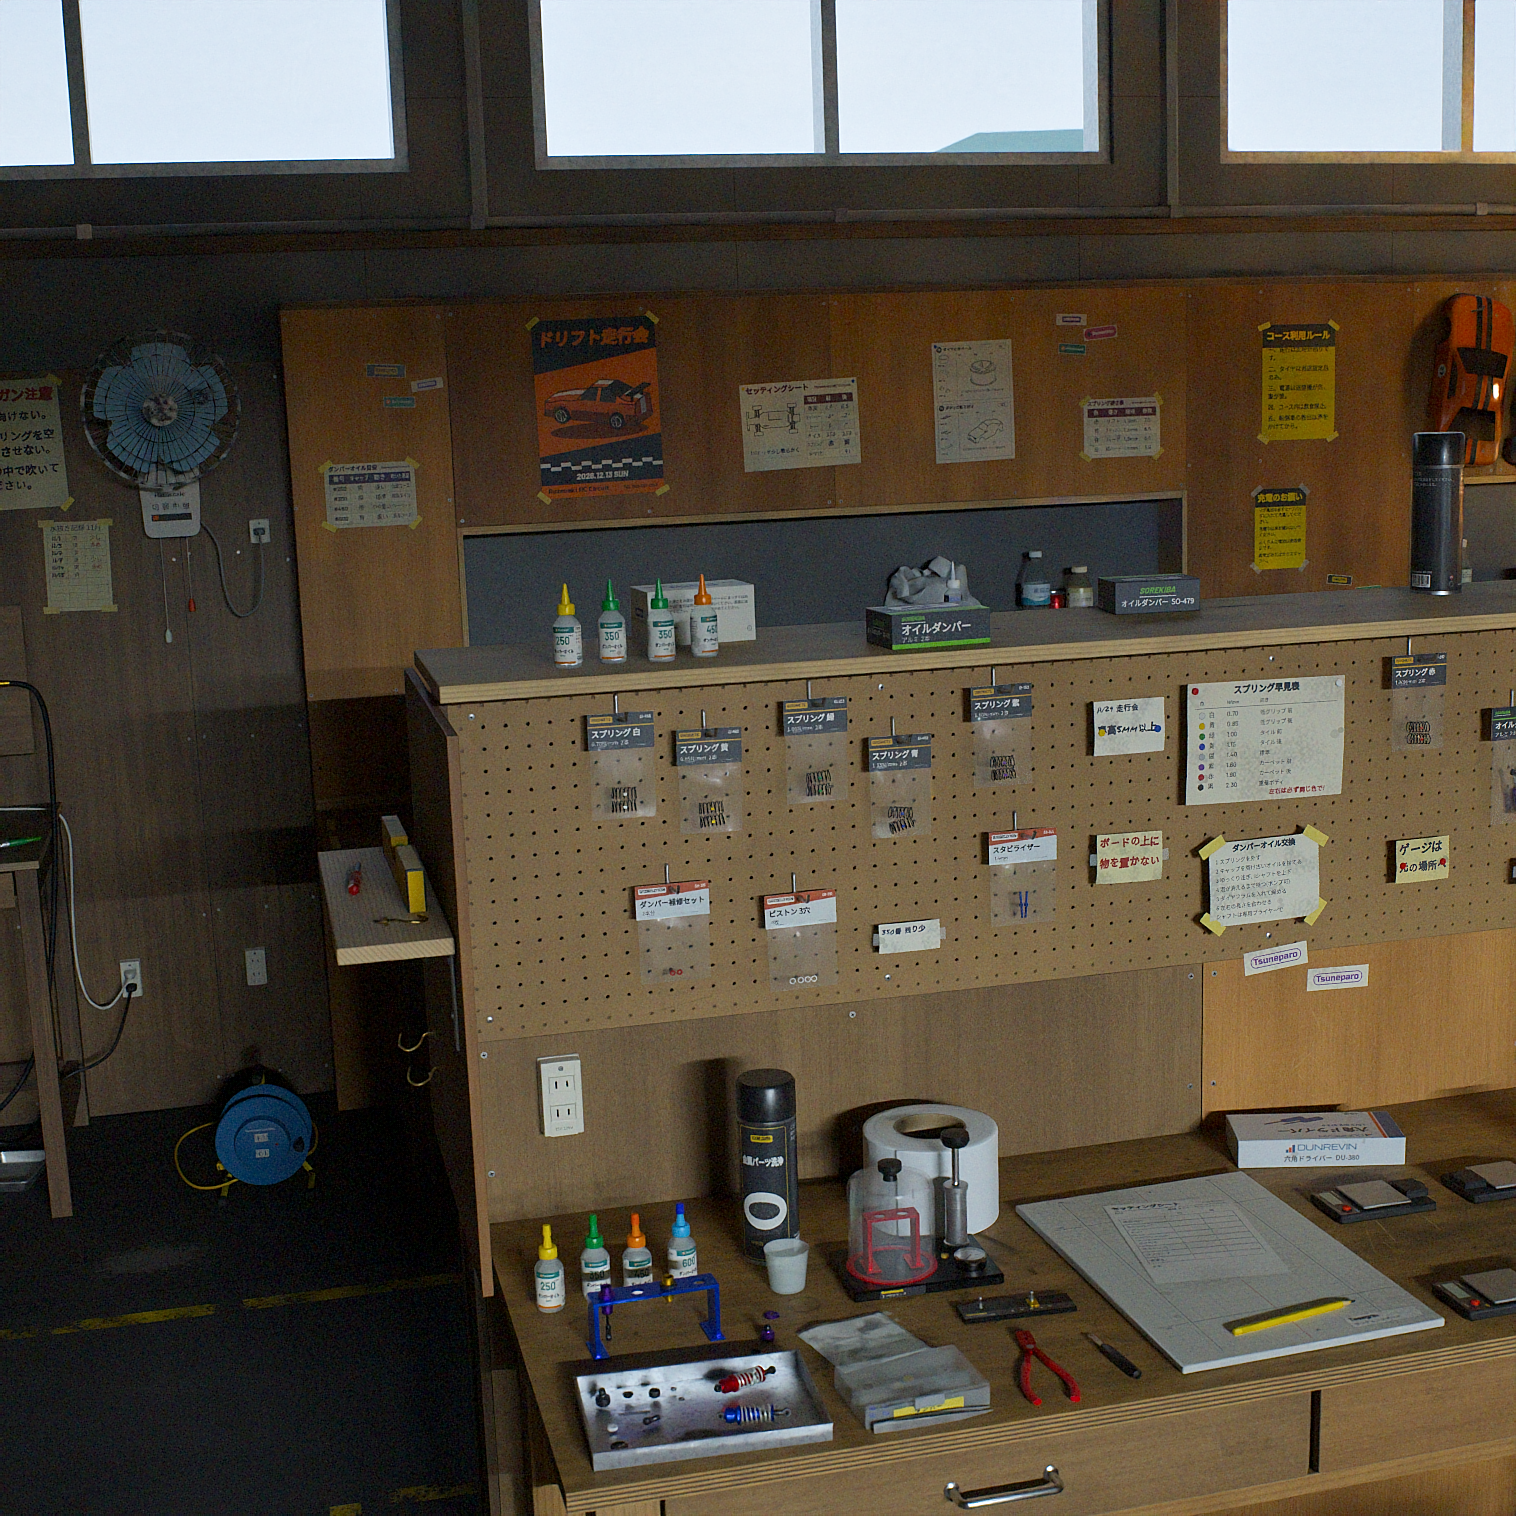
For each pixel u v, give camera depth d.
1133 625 2.464
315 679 4.928
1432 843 2.611
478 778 2.323
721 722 2.381
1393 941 2.650
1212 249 5.455
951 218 5.216
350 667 4.943
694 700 2.369
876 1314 2.146
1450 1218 2.329
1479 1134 2.574
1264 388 5.395
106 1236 4.397
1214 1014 2.603
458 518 4.946
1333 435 5.467
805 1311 2.162
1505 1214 2.333
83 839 5.002
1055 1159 2.548
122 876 5.040
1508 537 5.811
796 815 2.422
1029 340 5.219
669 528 5.220
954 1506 1.959
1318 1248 2.242
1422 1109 2.666
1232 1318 2.087
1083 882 2.527
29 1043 5.052
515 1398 2.460
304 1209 4.513
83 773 4.976
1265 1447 2.034
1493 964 2.693
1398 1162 2.486
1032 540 5.463
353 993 5.079
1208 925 2.551
